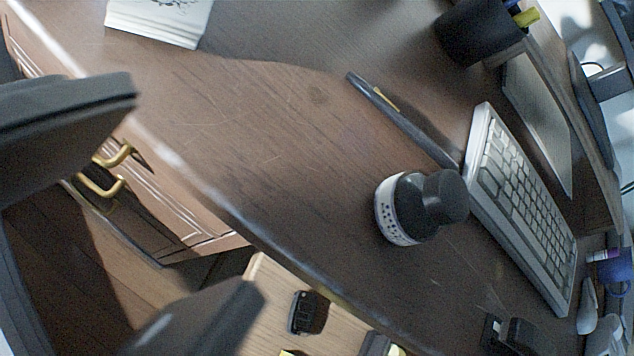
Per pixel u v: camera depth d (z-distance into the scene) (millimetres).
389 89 321
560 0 595
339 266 237
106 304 707
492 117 382
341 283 234
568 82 460
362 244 253
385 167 288
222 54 229
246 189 214
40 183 57
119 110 56
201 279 872
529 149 495
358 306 240
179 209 351
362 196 266
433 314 277
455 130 369
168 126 195
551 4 614
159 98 196
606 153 492
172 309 70
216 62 225
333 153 261
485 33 365
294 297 510
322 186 247
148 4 176
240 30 243
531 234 376
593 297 498
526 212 377
